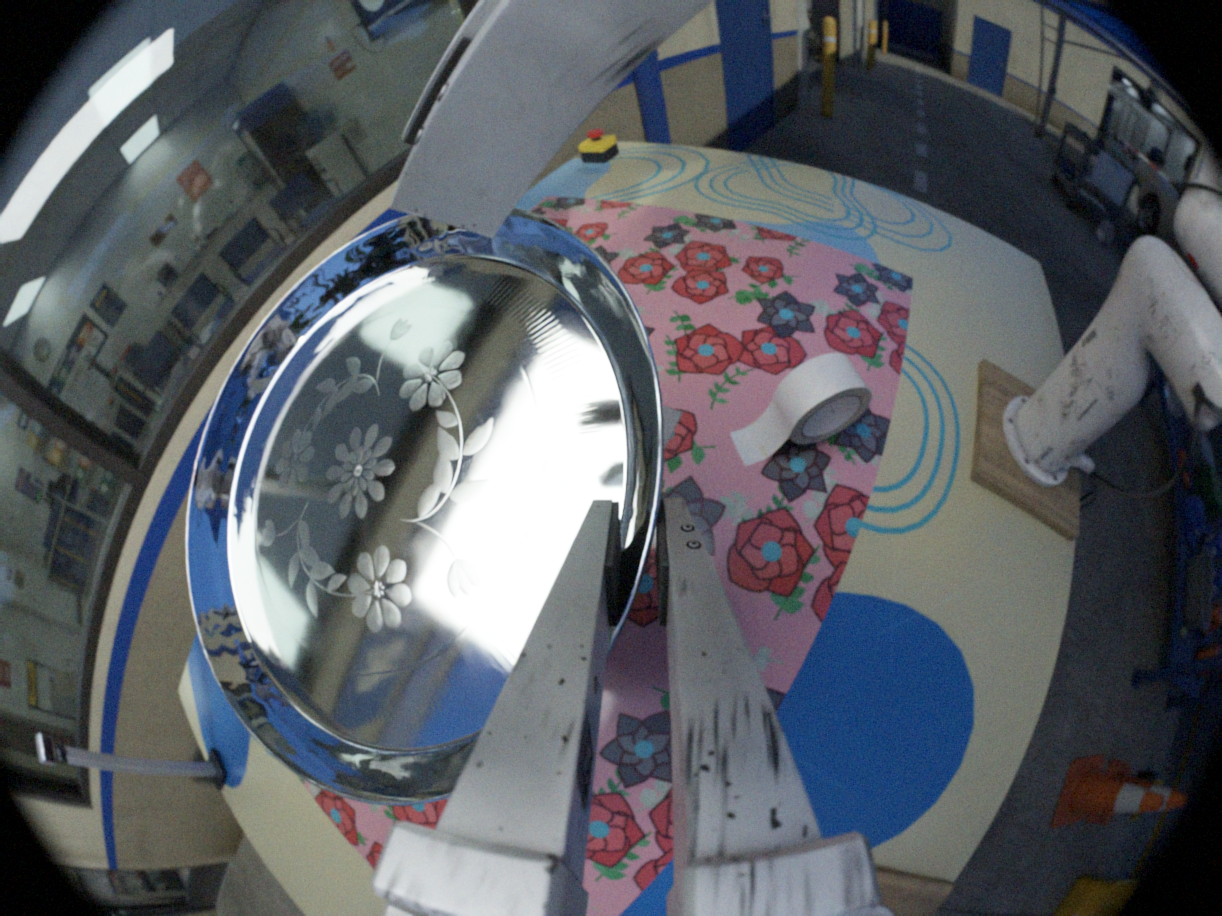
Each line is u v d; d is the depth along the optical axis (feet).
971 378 1.274
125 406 6.834
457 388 0.547
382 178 2.393
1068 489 0.906
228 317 1.972
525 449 0.498
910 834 0.659
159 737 1.689
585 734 0.176
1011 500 1.014
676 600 0.257
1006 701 0.750
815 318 1.552
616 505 0.390
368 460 0.543
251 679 0.435
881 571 1.085
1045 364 1.192
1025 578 0.902
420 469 0.519
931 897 0.457
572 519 0.461
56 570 4.471
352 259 0.628
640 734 1.034
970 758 0.712
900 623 0.998
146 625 1.696
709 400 1.478
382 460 0.537
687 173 2.325
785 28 5.547
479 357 0.556
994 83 10.982
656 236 2.002
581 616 0.248
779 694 1.002
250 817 0.973
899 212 1.820
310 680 0.455
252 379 0.627
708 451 1.390
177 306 6.117
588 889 0.803
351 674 0.448
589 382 0.510
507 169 0.187
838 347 1.466
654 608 1.199
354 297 0.678
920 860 0.589
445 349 0.575
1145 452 2.366
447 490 0.501
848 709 0.931
